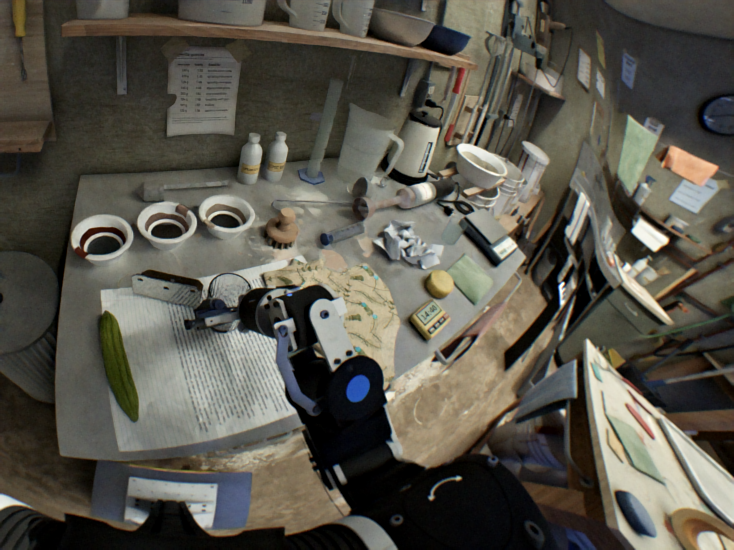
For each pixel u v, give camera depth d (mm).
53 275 773
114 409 286
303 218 698
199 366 366
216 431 267
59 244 902
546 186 1316
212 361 375
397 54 582
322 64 814
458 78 905
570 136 1034
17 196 788
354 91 884
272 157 803
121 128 769
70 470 455
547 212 1249
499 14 905
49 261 930
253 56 759
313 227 668
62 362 340
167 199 738
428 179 872
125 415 280
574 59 889
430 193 714
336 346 190
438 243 593
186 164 863
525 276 1096
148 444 240
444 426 408
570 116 1033
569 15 811
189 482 325
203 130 821
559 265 839
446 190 744
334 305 217
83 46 654
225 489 300
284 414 288
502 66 986
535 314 692
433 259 521
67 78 678
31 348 577
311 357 232
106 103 729
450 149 1196
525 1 923
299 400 165
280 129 882
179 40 699
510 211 1187
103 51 671
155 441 246
